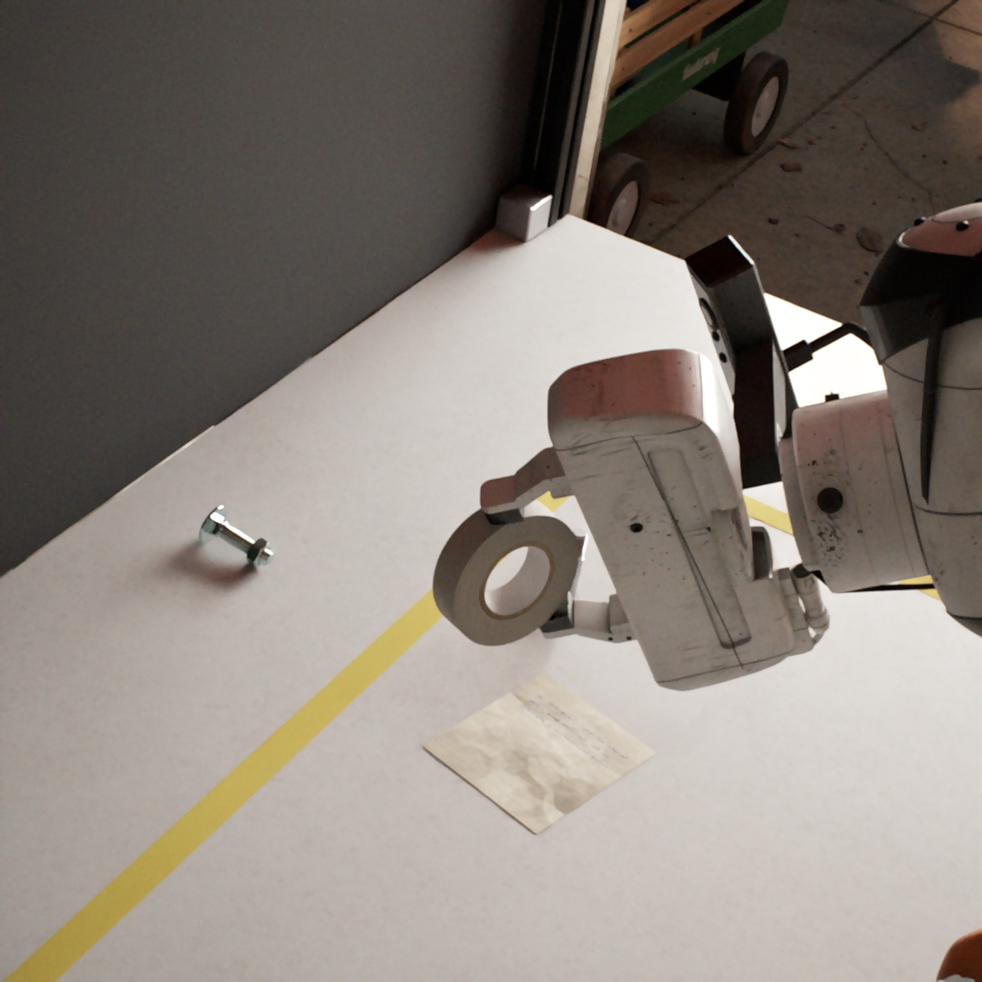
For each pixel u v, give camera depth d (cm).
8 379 141.9
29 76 130.9
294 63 157.6
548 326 188.1
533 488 98.6
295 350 176.1
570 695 148.7
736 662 105.9
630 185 376.5
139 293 151.7
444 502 165.0
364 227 178.0
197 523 158.8
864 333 109.8
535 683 149.2
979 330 82.2
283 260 168.2
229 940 126.8
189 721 141.5
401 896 131.5
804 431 97.3
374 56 167.8
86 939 125.4
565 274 195.9
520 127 197.3
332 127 166.5
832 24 485.9
